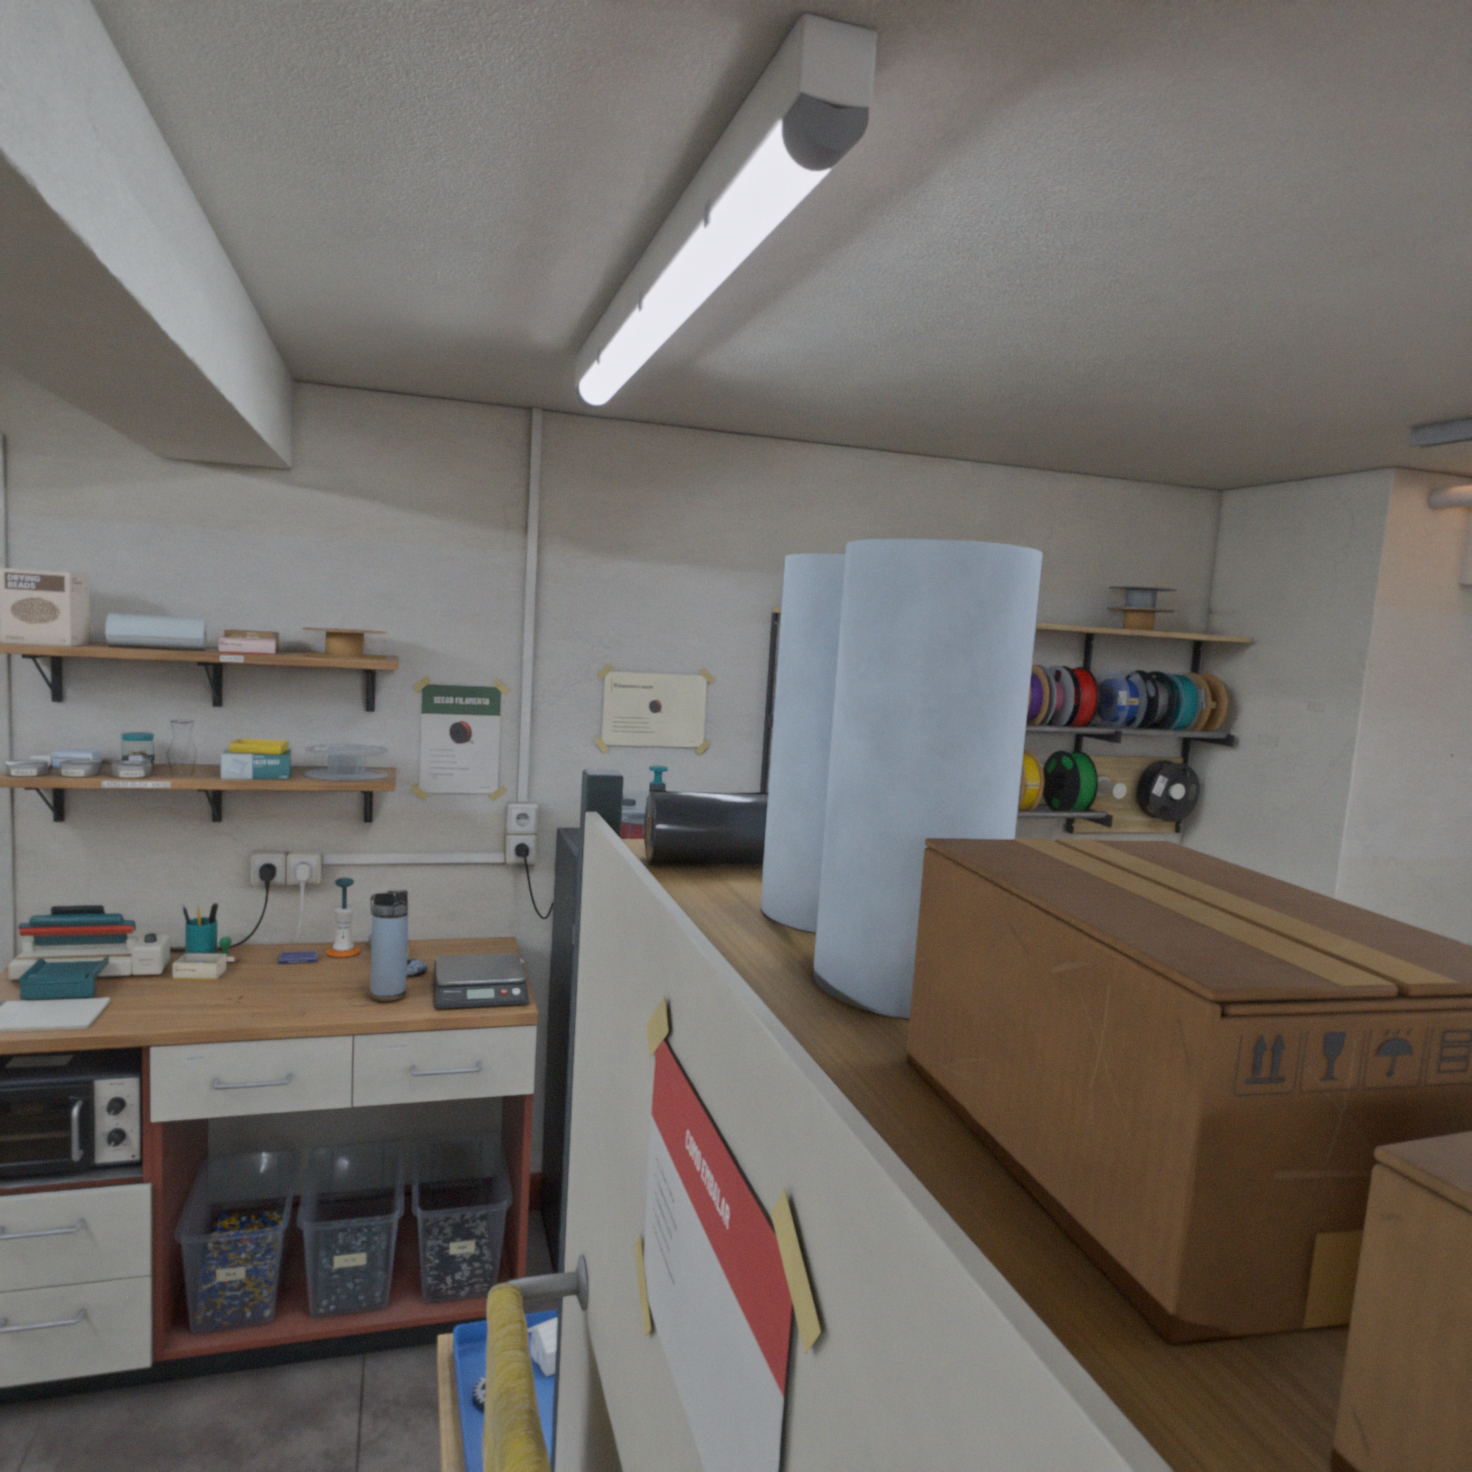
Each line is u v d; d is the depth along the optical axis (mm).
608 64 1000
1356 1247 283
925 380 2173
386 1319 2373
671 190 1286
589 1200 751
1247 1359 272
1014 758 498
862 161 1174
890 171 1195
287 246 1581
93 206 971
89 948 2603
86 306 1176
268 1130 2789
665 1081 532
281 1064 2199
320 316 1965
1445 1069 283
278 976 2462
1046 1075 337
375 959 2327
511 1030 2334
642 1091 596
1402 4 834
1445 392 2013
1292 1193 277
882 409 2484
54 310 1201
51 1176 2145
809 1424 346
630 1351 609
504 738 2832
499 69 1022
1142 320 1684
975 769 482
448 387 2539
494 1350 677
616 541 2849
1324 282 1463
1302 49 905
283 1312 2375
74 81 910
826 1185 337
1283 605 3146
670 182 1262
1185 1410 252
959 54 945
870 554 488
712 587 2945
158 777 2399
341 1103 2246
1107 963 307
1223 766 3362
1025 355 1934
